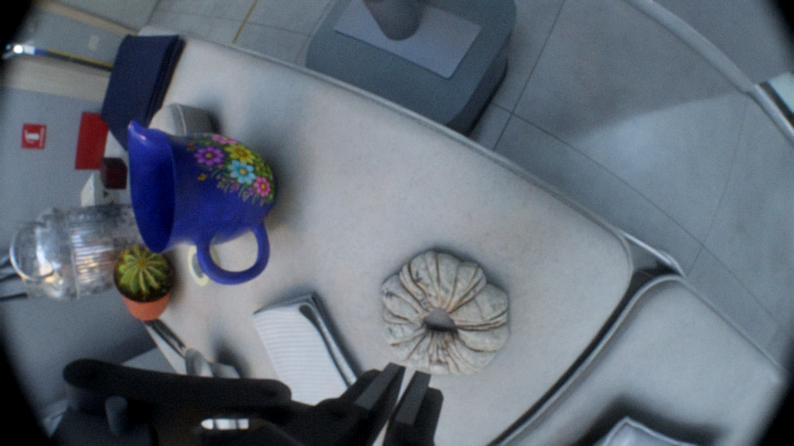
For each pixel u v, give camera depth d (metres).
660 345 0.157
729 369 0.124
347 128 0.228
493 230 0.198
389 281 0.203
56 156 0.467
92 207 0.272
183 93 0.299
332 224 0.231
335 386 0.220
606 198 0.683
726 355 0.128
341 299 0.233
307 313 0.225
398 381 0.083
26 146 0.331
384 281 0.220
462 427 0.213
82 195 0.394
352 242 0.226
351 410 0.055
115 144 0.405
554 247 0.186
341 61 0.574
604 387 0.176
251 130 0.256
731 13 0.290
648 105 0.613
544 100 0.720
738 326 0.137
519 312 0.192
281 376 0.236
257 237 0.215
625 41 0.613
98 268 0.252
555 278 0.185
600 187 0.688
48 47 0.680
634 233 0.658
